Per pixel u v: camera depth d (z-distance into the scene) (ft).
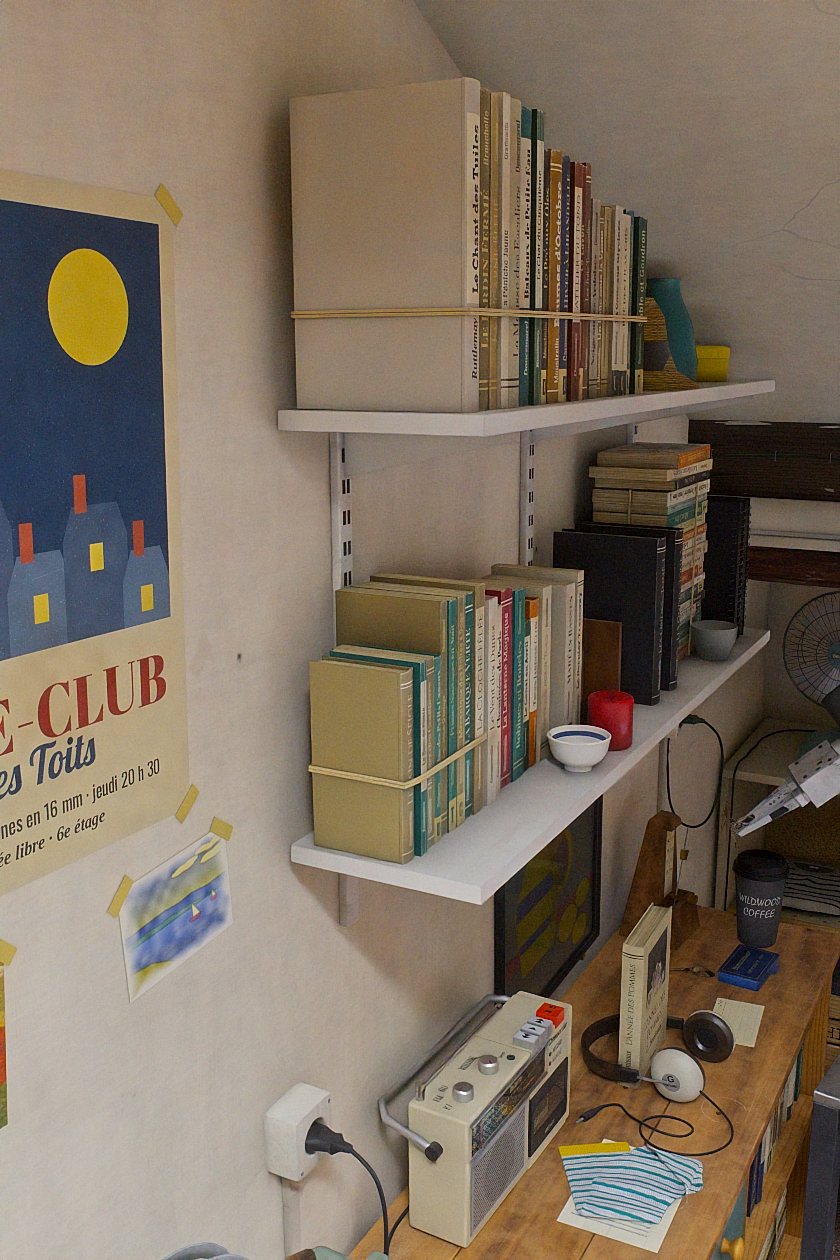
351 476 4.231
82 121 2.966
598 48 4.334
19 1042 3.086
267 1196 4.208
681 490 6.046
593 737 4.810
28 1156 3.152
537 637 4.689
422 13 4.334
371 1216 4.926
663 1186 5.001
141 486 3.285
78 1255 3.362
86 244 3.016
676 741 8.216
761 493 7.600
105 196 3.056
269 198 3.661
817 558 7.993
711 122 4.631
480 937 5.620
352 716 3.856
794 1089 7.310
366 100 3.426
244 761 3.838
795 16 3.969
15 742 2.974
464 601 4.046
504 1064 4.929
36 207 2.862
